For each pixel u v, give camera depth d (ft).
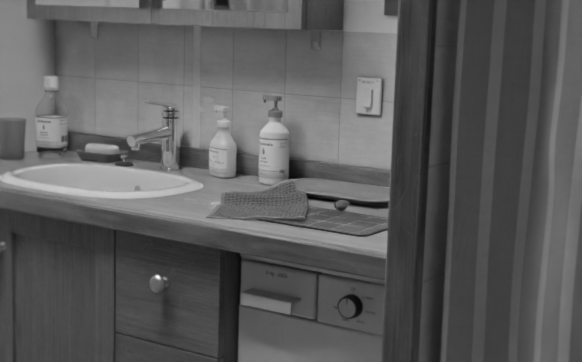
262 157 7.632
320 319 6.088
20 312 7.368
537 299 4.164
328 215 6.517
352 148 7.596
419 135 4.184
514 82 4.195
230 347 6.456
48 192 7.109
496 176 4.275
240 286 6.405
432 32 4.127
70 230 6.950
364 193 7.348
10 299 7.371
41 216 7.091
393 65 7.326
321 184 7.594
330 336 6.079
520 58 4.174
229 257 6.335
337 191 7.399
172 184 7.772
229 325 6.420
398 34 4.183
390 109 7.382
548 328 4.077
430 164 4.270
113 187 8.130
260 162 7.659
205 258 6.321
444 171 4.392
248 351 6.437
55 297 7.147
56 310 7.157
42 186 7.213
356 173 7.548
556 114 4.012
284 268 6.200
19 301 7.360
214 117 8.280
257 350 6.397
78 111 9.118
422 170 4.205
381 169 7.481
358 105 7.489
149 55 8.583
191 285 6.410
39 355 7.309
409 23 4.149
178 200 6.948
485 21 4.188
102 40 8.856
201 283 6.363
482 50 4.205
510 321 4.322
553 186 4.048
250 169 8.083
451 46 4.304
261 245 5.964
